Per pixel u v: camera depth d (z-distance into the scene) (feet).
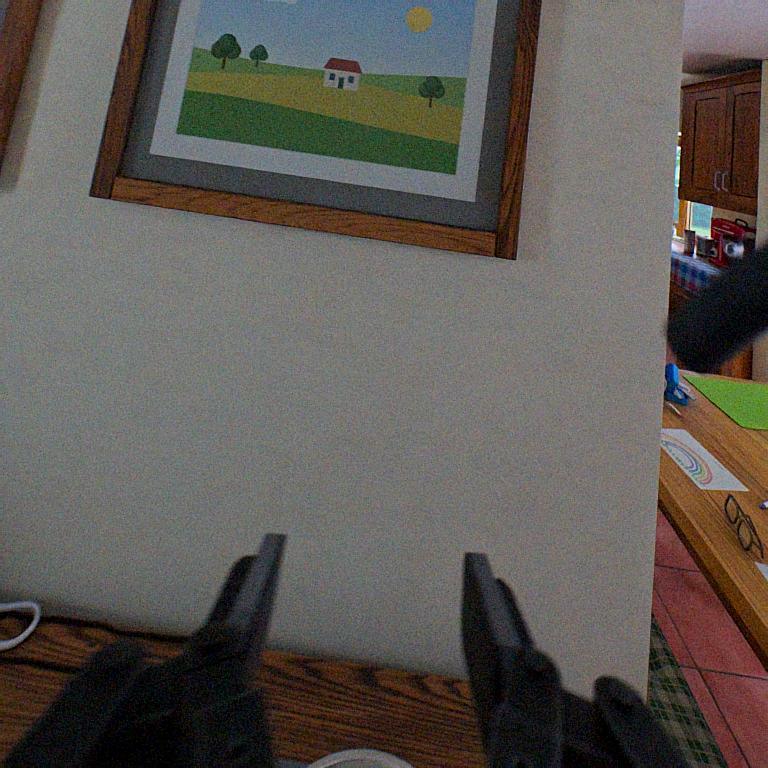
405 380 1.744
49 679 1.400
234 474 1.693
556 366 1.759
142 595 1.637
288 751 1.319
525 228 1.824
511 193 1.767
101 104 1.863
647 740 0.258
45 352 1.737
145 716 0.249
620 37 1.933
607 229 1.829
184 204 1.743
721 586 2.591
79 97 1.865
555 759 0.226
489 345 1.765
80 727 0.225
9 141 1.838
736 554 2.700
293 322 1.765
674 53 1.928
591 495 1.702
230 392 1.729
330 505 1.684
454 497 1.694
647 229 1.831
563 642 1.638
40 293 1.765
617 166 1.862
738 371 8.329
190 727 0.226
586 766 0.262
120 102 1.790
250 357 1.746
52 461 1.689
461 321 1.775
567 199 1.842
